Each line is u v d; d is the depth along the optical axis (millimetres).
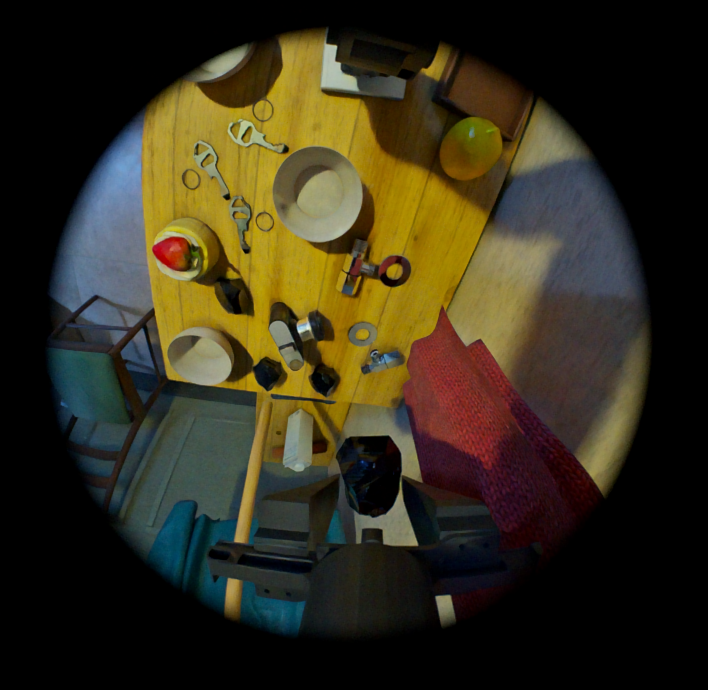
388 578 88
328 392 472
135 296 1197
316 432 1128
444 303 426
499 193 365
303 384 503
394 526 524
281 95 261
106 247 1051
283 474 1222
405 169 315
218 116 266
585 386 213
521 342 297
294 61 242
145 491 981
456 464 219
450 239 368
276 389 505
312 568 116
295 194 319
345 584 87
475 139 241
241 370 473
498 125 283
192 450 1195
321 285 393
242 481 1145
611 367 191
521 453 168
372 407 794
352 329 437
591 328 215
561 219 257
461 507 126
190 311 400
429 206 341
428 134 293
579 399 217
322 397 526
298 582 113
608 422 185
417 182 324
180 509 623
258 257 363
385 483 191
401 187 326
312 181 312
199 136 275
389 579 88
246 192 316
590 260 221
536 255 289
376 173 316
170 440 1201
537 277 285
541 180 287
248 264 367
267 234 347
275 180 272
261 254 361
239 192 315
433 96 265
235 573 115
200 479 1098
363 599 79
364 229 353
